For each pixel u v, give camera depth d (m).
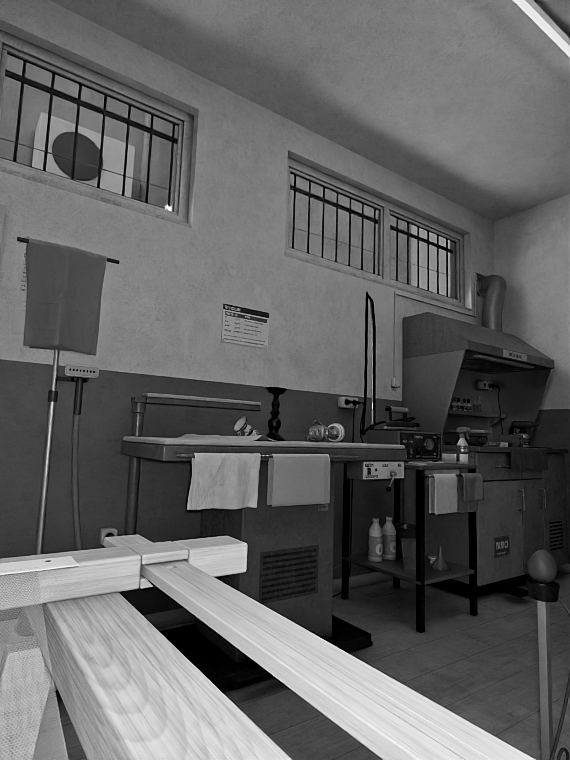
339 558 2.936
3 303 1.998
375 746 0.201
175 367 2.415
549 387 3.714
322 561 2.079
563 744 1.484
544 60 2.446
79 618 0.360
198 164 2.579
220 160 2.661
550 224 3.827
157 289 2.392
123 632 0.338
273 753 0.214
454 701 1.709
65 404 2.106
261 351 2.722
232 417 2.582
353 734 0.212
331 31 2.315
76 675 0.296
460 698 1.731
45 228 2.114
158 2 2.190
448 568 2.566
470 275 3.984
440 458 2.800
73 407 2.124
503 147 3.174
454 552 2.924
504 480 3.029
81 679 0.286
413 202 3.615
